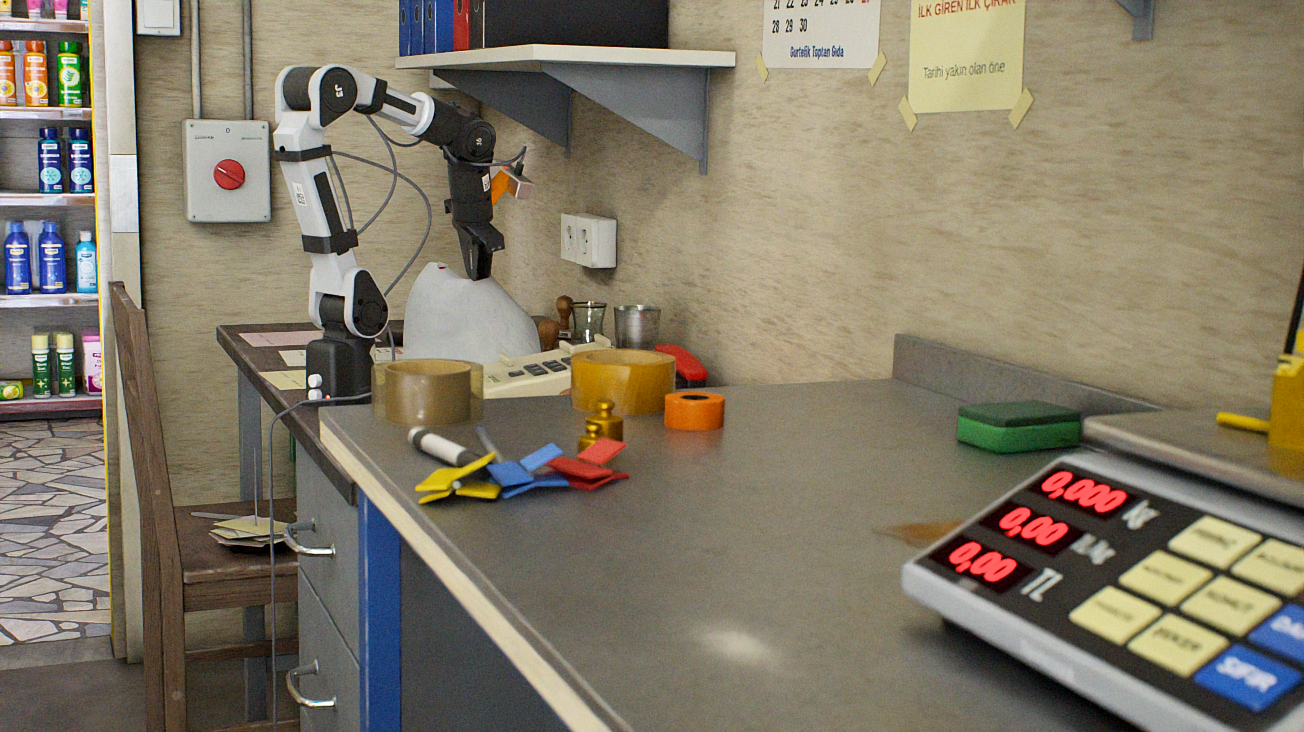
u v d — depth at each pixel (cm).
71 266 575.9
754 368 209.9
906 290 172.8
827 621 90.4
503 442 136.2
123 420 308.5
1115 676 73.8
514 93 272.0
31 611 347.6
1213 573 77.4
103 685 305.0
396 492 119.3
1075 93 143.8
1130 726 75.8
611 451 122.8
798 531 109.6
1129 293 137.9
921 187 169.1
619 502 116.5
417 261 330.2
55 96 564.5
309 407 201.1
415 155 326.3
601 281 264.3
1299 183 119.0
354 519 168.7
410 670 171.4
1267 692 67.7
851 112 182.6
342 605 177.6
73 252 575.4
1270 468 82.0
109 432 312.3
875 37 176.6
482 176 214.3
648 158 242.2
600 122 261.6
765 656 84.3
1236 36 124.5
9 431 532.6
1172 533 82.0
